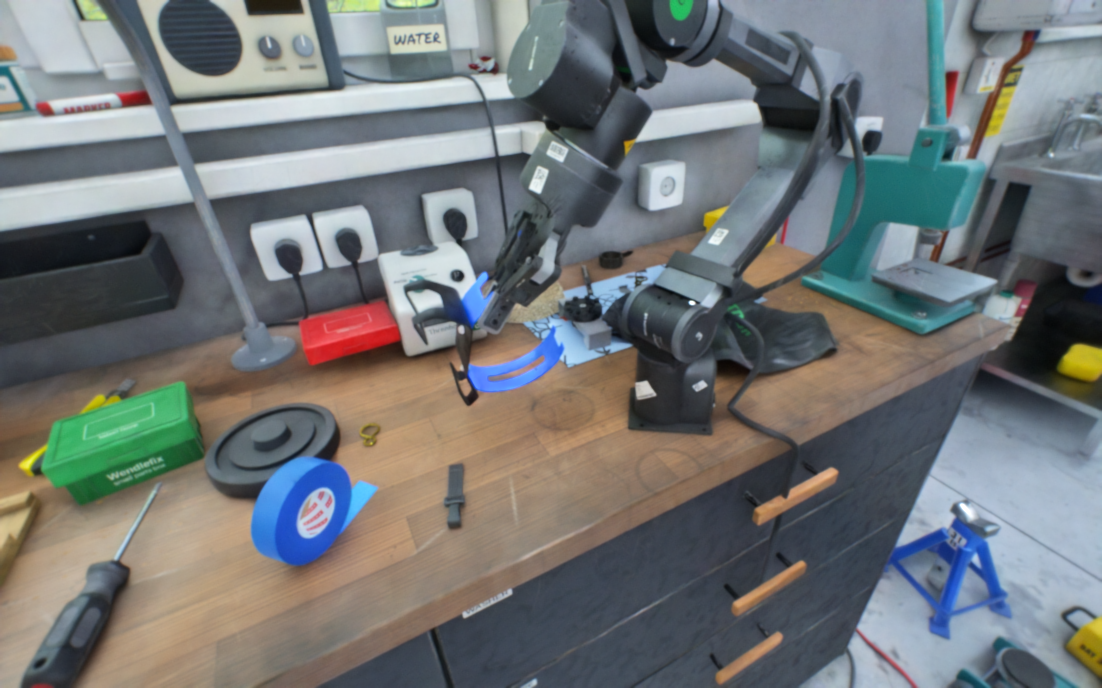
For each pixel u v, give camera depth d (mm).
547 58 320
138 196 663
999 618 1300
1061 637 1253
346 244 797
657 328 519
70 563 464
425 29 829
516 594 490
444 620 431
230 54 696
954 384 780
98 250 711
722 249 532
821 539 812
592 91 337
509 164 934
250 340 740
